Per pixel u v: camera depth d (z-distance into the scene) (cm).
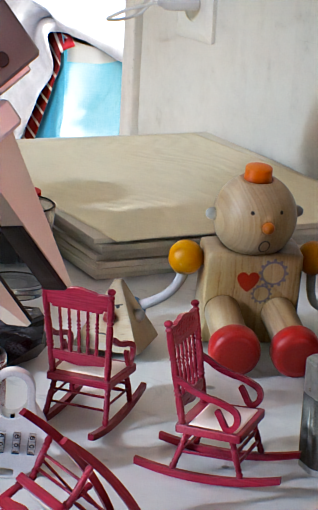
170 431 89.3
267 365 101.5
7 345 96.1
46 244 57.7
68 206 126.5
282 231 101.4
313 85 149.6
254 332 105.2
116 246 117.7
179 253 102.9
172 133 160.4
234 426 80.6
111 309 85.6
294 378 99.4
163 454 85.9
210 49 167.7
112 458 85.0
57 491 80.3
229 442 80.9
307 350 98.3
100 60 280.8
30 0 281.1
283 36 153.8
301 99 151.8
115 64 284.7
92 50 279.2
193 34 169.2
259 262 103.1
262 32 157.5
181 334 82.0
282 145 155.8
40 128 290.0
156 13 178.7
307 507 80.2
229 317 100.3
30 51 56.1
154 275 120.7
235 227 101.0
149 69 181.6
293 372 98.9
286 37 153.4
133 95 184.2
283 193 101.6
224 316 100.6
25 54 56.0
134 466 84.1
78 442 86.9
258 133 159.9
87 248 120.0
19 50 55.9
